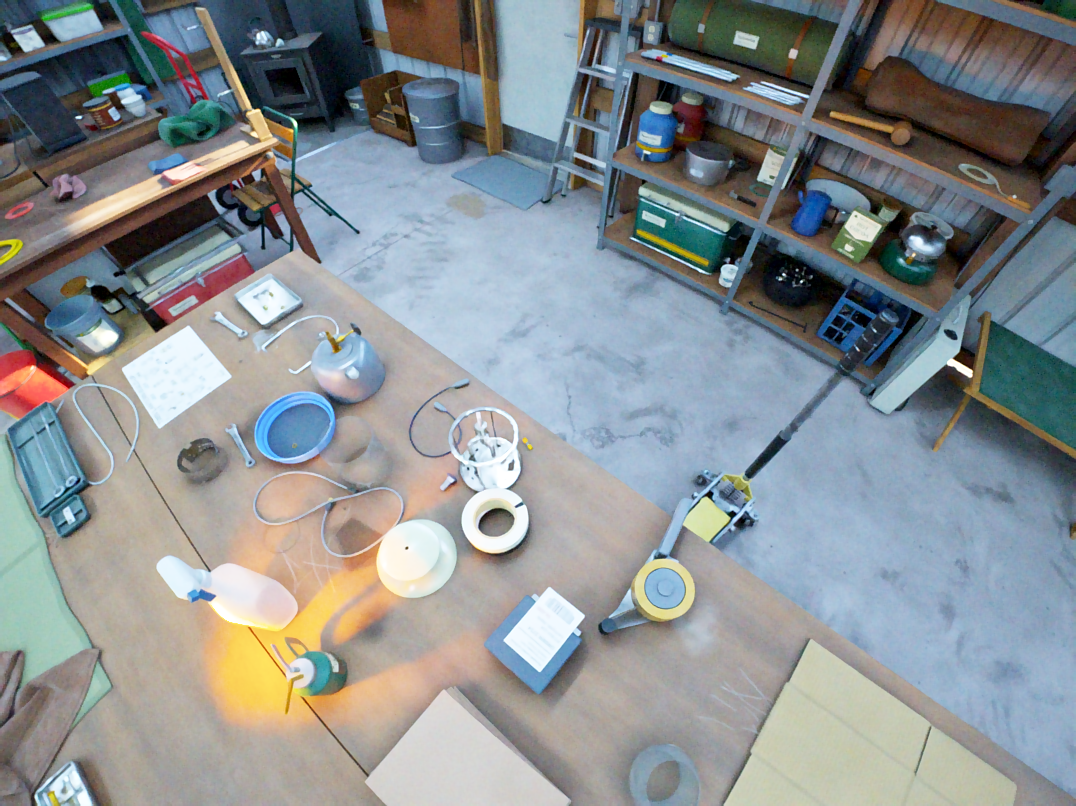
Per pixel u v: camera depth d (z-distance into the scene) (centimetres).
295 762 60.6
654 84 220.4
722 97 165.7
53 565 73.8
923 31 148.1
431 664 70.5
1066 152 133.4
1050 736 130.4
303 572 77.6
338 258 260.5
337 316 114.8
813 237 189.0
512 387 209.6
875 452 197.9
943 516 180.1
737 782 61.6
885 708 67.4
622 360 221.8
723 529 159.7
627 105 232.0
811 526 176.3
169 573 50.8
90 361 184.4
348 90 354.7
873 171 196.5
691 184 208.5
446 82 296.0
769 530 174.9
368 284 247.3
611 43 233.1
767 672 71.6
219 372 102.7
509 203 299.5
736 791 60.9
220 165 176.4
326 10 328.3
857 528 176.2
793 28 156.4
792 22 156.3
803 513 179.5
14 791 52.3
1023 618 154.8
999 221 167.3
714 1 166.7
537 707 67.7
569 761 63.5
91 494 82.7
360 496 86.8
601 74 229.0
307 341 109.4
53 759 56.4
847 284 245.1
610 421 201.3
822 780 61.5
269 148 191.9
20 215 155.0
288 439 92.1
